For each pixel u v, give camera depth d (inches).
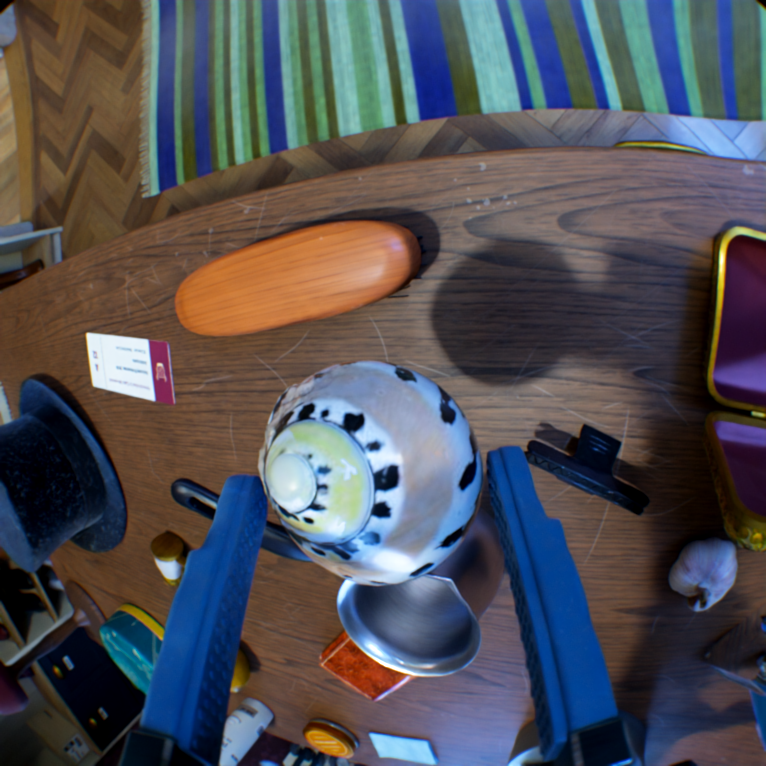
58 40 56.47
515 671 15.39
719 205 8.87
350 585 11.22
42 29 57.05
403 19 39.40
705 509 11.25
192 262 14.96
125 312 16.91
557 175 10.33
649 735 14.23
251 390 15.60
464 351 12.61
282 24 43.70
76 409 20.32
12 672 20.87
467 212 11.44
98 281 17.10
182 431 17.51
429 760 18.97
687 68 30.82
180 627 4.20
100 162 60.29
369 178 12.04
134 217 60.48
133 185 58.94
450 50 39.33
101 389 18.93
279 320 12.15
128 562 22.76
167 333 16.32
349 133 46.29
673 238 9.70
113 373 18.20
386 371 5.85
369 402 5.48
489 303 11.98
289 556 11.22
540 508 5.10
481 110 40.81
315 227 11.12
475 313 12.19
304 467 4.96
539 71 37.11
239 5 44.20
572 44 34.55
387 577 6.06
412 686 17.52
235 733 20.11
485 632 15.26
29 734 64.51
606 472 11.36
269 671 20.93
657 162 9.21
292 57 45.01
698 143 33.51
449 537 5.77
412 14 38.85
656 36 30.79
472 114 41.36
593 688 3.18
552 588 4.15
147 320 16.54
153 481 19.28
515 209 10.99
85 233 65.62
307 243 11.20
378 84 43.22
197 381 16.42
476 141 42.34
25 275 66.43
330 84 44.88
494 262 11.60
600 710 2.98
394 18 39.65
